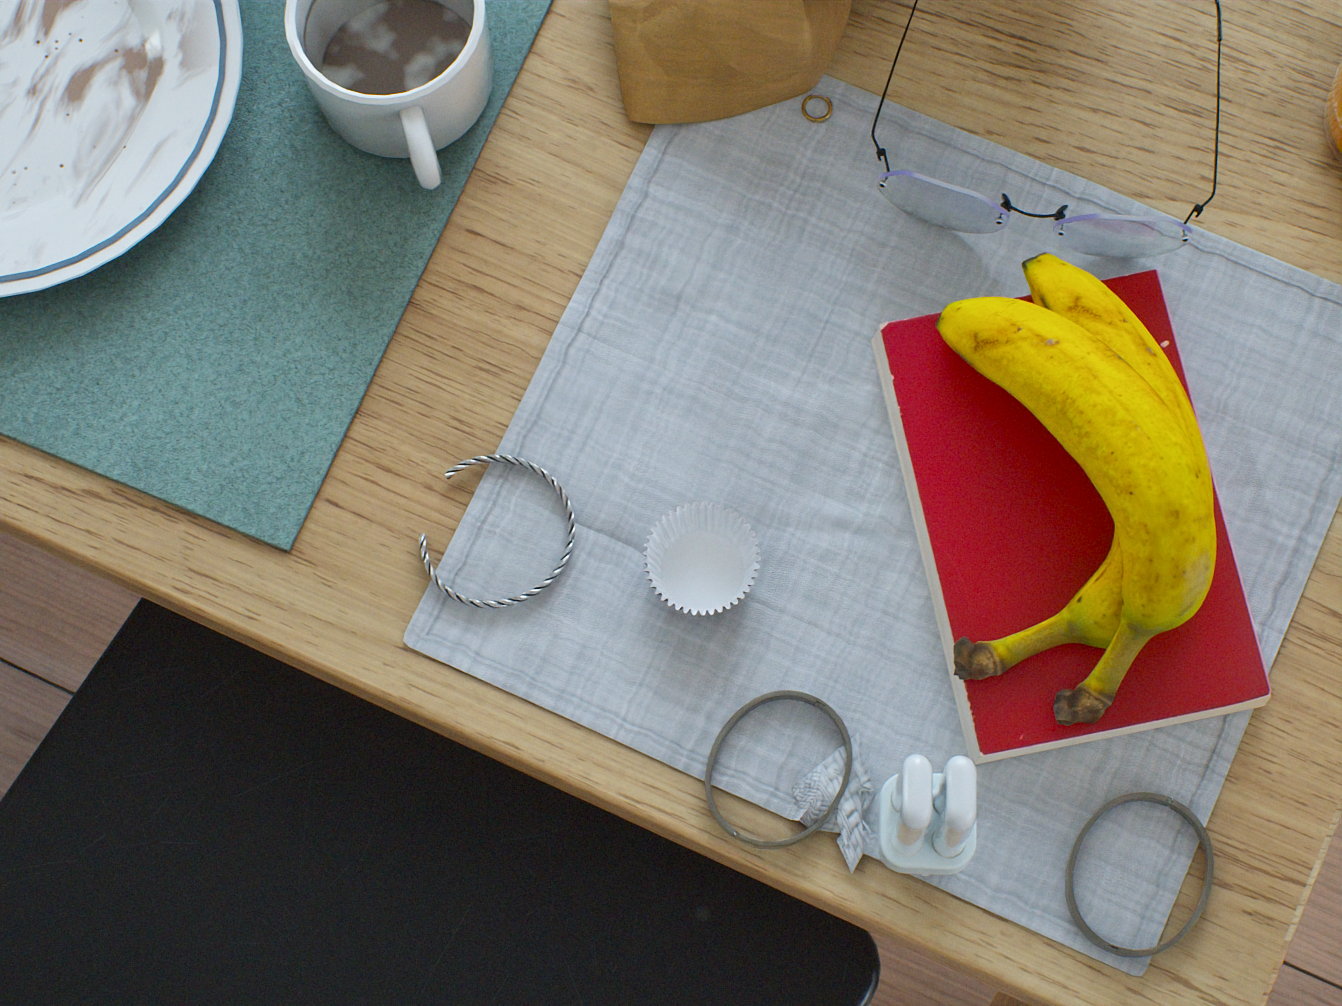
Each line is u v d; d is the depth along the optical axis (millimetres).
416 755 1291
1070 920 961
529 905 1267
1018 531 988
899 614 996
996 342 965
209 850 1281
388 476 1023
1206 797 971
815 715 987
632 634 999
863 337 1029
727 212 1047
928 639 993
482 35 1011
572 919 1264
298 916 1270
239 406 1031
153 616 1317
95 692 1307
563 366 1031
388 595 1009
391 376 1035
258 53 1075
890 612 997
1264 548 998
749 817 978
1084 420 933
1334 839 1711
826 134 1055
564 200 1053
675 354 1030
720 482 1015
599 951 1259
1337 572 995
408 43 1066
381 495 1021
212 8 1064
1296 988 1684
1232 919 959
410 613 1006
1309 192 1040
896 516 1008
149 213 1037
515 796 1283
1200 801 970
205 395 1033
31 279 1032
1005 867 967
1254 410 1014
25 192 1057
